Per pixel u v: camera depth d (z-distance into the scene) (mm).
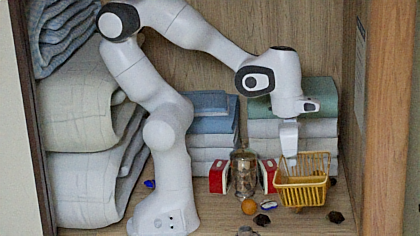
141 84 1921
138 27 1831
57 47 2032
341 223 2078
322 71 2560
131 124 2316
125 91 1950
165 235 2040
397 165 1666
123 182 2264
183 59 2590
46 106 1927
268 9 2494
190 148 2388
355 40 2093
